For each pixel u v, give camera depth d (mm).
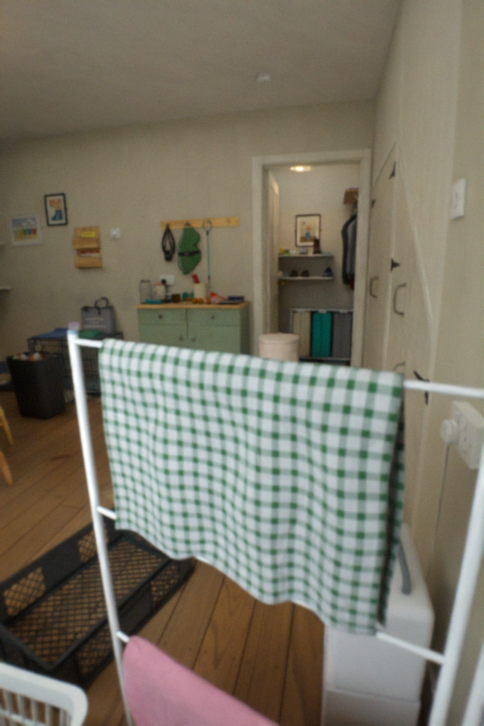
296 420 405
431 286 1173
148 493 555
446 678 382
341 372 374
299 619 1219
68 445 2504
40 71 2332
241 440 454
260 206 3221
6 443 2536
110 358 537
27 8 1731
